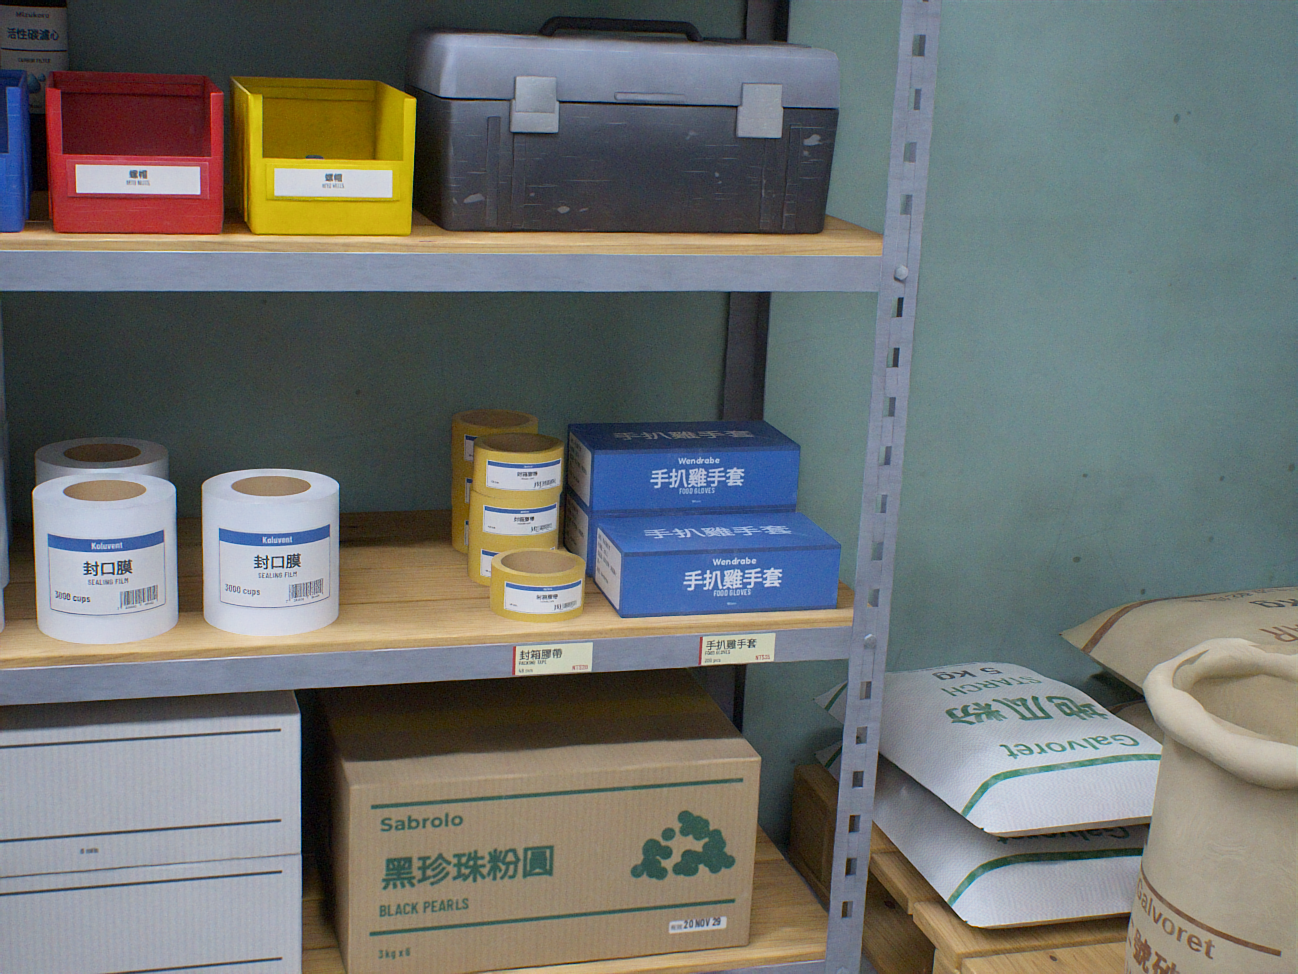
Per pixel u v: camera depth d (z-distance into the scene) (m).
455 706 2.103
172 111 1.898
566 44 1.794
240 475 1.885
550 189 1.824
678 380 2.330
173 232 1.708
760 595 1.957
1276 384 2.566
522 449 2.049
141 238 1.679
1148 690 1.694
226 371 2.178
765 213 1.887
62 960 1.856
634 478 2.030
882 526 1.941
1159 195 2.442
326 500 1.828
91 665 1.759
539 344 2.270
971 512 2.490
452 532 2.130
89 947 1.860
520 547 1.989
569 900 1.991
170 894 1.868
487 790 1.932
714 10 2.221
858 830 2.032
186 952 1.889
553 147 1.812
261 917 1.901
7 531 2.049
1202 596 2.417
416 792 1.911
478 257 1.756
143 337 2.142
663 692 2.174
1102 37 2.363
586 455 2.042
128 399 2.156
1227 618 2.271
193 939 1.888
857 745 2.002
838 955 2.065
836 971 2.070
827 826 2.371
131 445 1.977
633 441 2.055
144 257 1.675
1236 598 2.379
